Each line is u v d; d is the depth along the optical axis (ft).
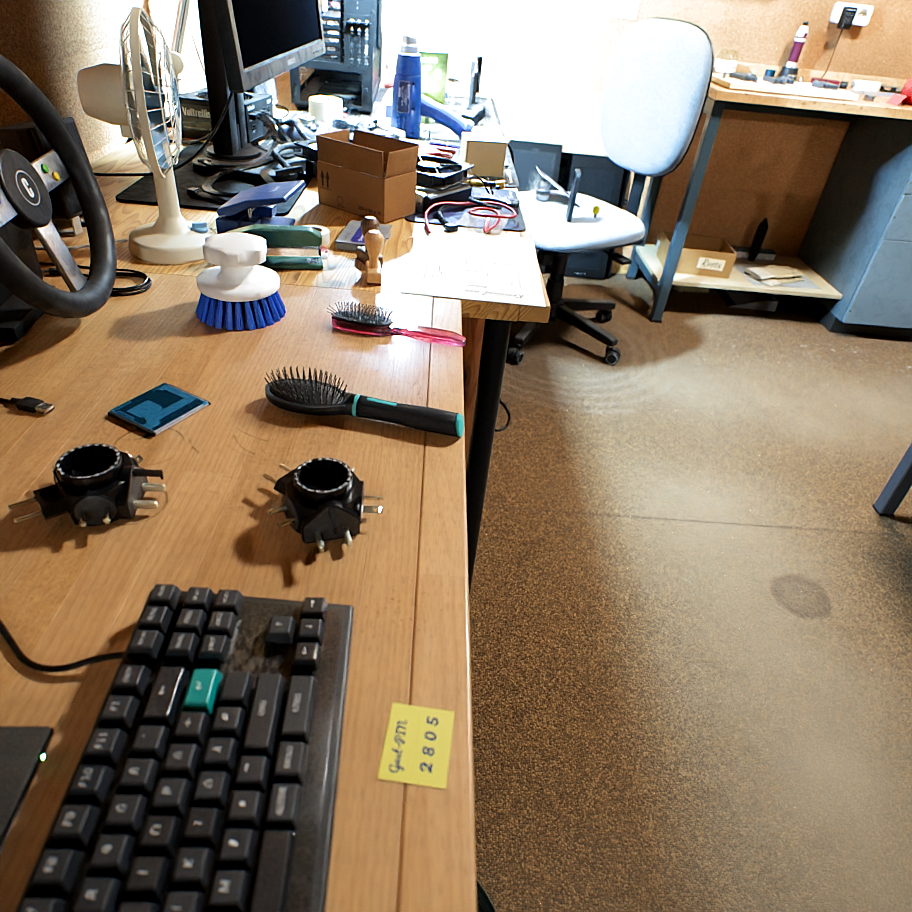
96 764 1.173
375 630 1.556
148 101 2.910
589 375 7.750
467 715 1.401
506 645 4.554
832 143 9.456
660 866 3.498
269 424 2.184
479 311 3.180
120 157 4.557
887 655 4.777
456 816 1.233
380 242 3.100
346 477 1.819
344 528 1.766
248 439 2.108
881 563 5.564
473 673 4.351
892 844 3.696
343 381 2.253
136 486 1.793
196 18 6.151
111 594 1.573
